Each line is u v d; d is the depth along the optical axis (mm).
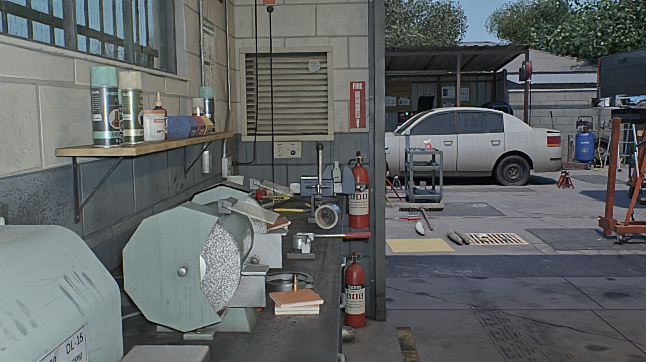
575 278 5006
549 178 12452
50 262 692
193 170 2880
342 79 3983
